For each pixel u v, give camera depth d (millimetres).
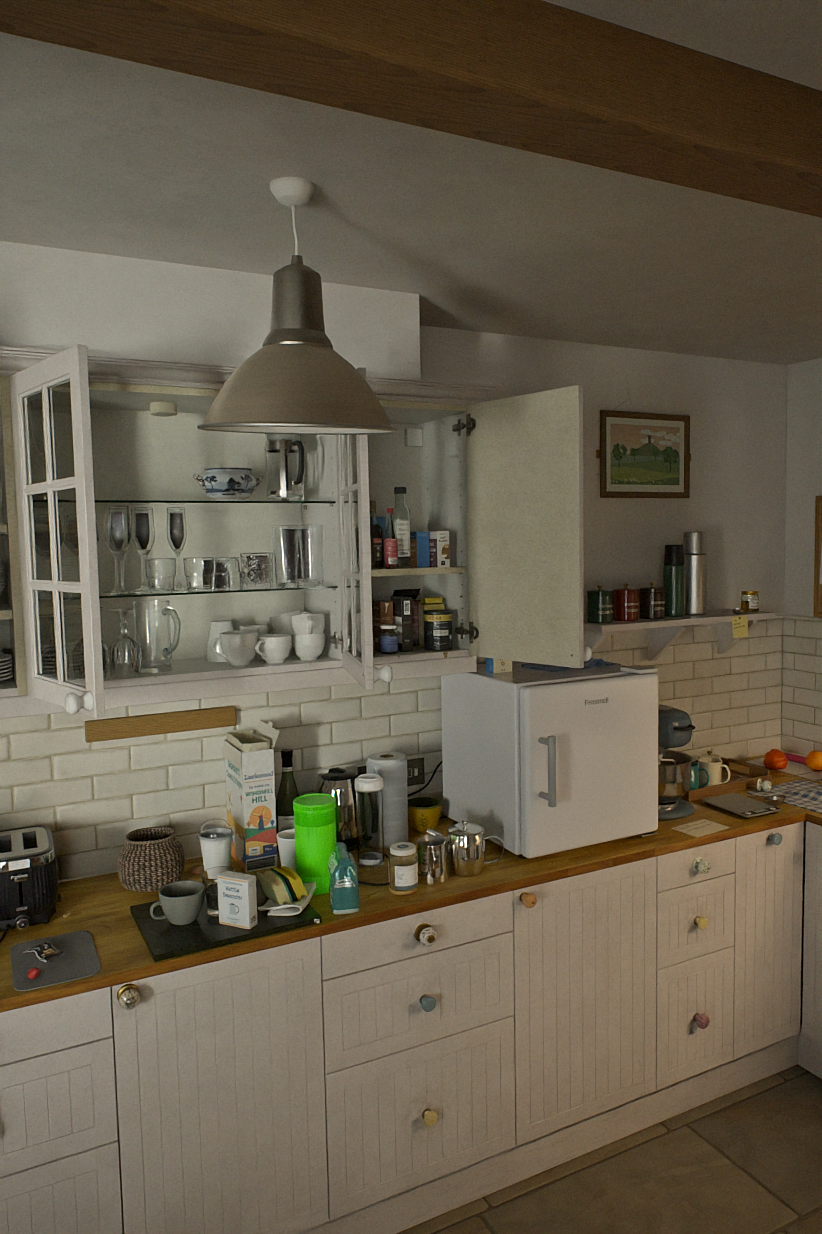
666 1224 2282
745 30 1169
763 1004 2786
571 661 2247
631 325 2778
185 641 2439
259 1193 2028
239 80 1046
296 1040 2045
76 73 1243
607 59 1146
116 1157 1869
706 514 3330
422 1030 2203
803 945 3087
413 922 2170
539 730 2346
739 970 2722
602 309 2577
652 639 3174
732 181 1371
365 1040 2130
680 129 1211
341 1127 2114
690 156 1278
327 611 2426
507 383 2885
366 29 991
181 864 2299
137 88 1287
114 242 1933
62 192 1657
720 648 3345
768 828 2712
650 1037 2566
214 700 2492
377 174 1603
